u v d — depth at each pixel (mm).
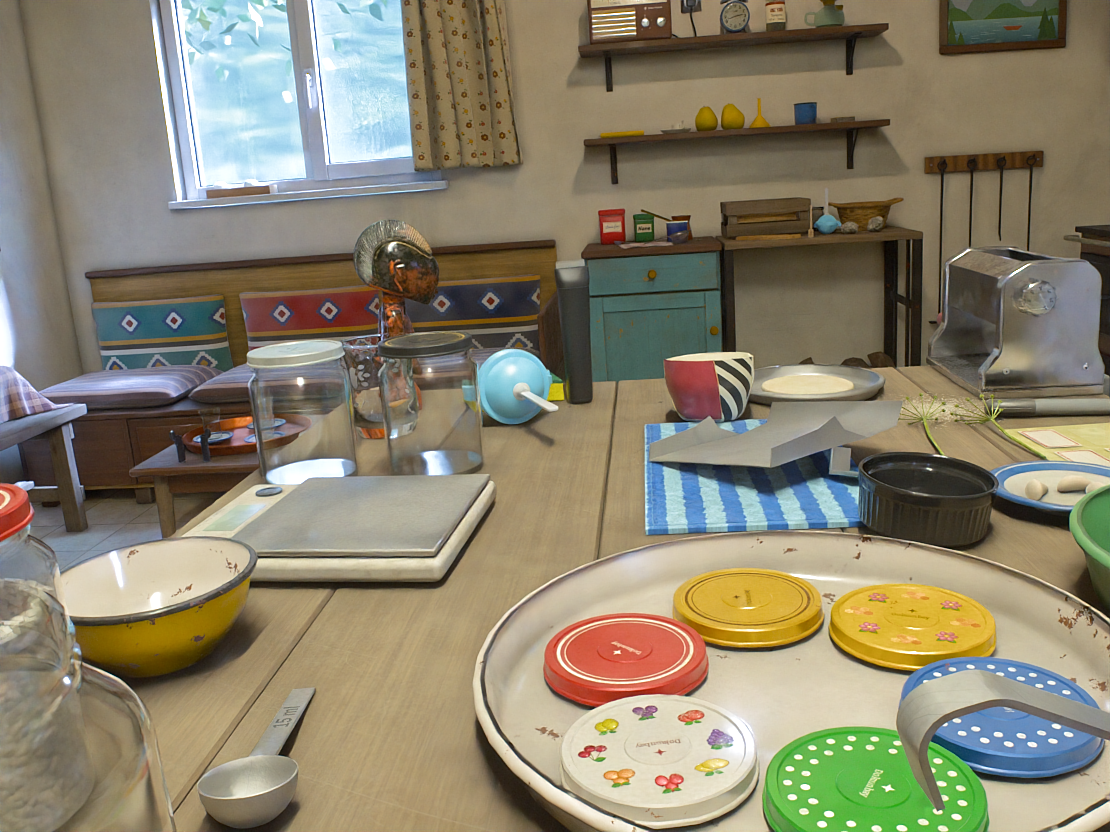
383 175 3834
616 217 3601
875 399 1015
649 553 584
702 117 3497
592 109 3654
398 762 427
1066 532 628
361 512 688
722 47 3562
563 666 476
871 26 3328
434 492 722
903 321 3754
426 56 3607
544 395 1021
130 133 3816
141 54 3736
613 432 960
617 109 3647
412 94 3502
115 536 3174
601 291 3413
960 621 491
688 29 3557
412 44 3473
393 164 3816
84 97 3795
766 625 502
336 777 418
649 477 791
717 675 481
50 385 3847
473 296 3696
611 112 3652
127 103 3787
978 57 3497
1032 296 935
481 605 583
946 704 223
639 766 390
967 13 3453
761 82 3582
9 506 370
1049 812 360
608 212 3596
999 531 638
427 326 3737
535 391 996
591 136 3679
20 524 372
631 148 3678
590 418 1019
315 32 3750
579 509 741
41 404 3161
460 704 472
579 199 3741
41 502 3610
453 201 3781
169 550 588
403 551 611
